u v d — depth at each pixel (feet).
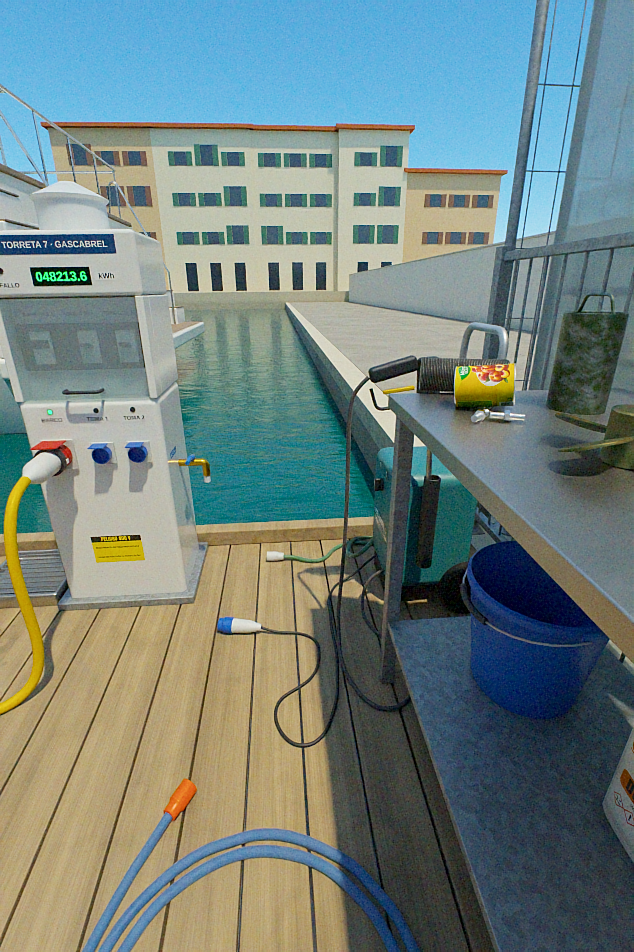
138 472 4.433
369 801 3.031
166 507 4.607
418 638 3.488
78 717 3.649
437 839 2.859
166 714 3.675
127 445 4.158
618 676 3.117
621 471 1.753
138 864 2.647
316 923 2.433
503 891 1.998
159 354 4.298
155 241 4.305
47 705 3.772
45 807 2.999
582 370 2.461
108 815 2.954
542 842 2.177
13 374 3.972
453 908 2.487
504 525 1.525
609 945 1.818
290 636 4.503
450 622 3.652
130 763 3.288
